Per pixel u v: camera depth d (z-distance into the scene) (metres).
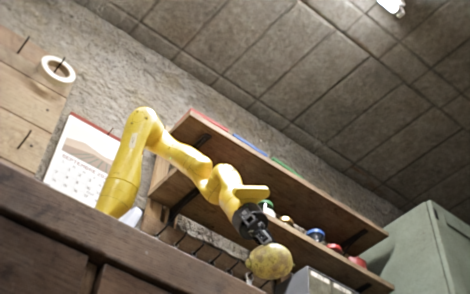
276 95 2.579
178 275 0.930
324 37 2.389
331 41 2.401
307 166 2.694
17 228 0.807
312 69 2.490
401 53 2.435
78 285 0.817
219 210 1.905
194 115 1.966
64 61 2.036
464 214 3.065
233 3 2.294
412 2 2.286
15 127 1.667
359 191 2.890
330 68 2.486
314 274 1.936
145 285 0.892
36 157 1.653
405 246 2.332
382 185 2.933
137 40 2.405
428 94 2.569
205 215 1.921
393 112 2.635
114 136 1.960
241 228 1.356
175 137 2.019
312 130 2.706
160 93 2.287
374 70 2.491
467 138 2.730
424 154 2.796
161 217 1.891
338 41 2.401
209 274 0.975
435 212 2.323
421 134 2.717
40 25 2.068
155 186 1.854
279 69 2.491
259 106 2.619
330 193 2.698
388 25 2.351
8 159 1.588
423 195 2.976
